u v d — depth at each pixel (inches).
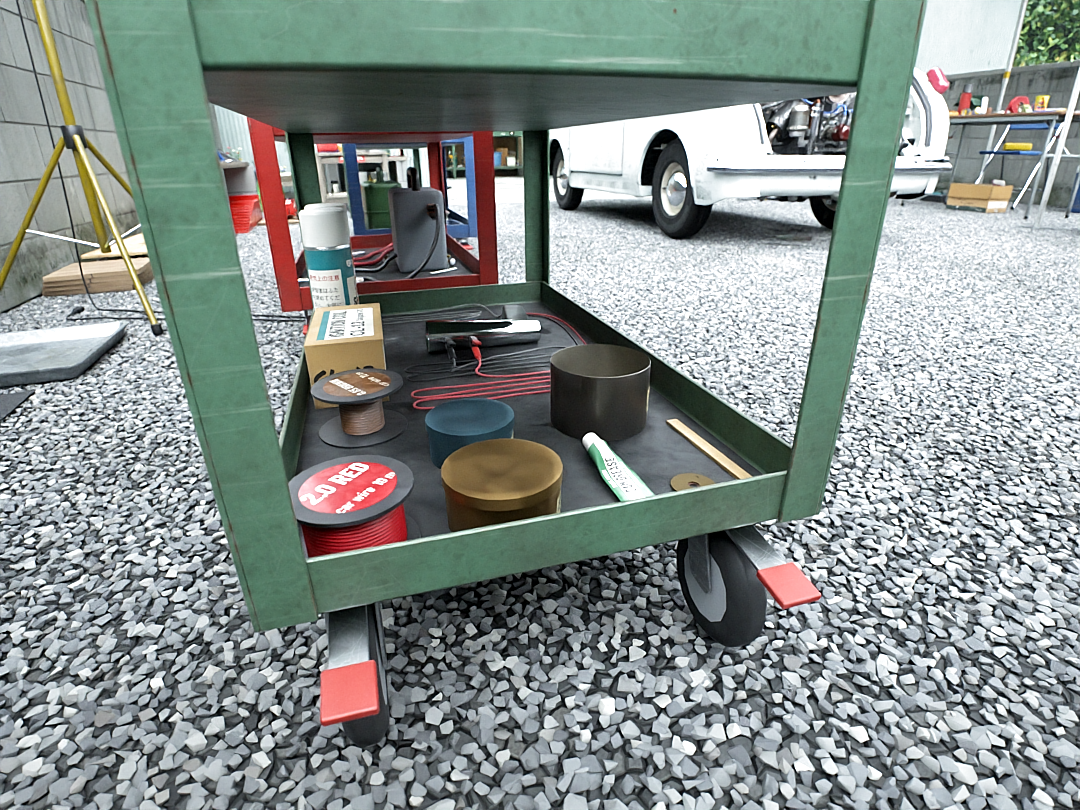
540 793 16.05
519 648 21.22
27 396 43.45
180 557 25.94
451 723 18.20
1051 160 195.79
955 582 23.71
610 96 15.68
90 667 20.15
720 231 129.38
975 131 219.85
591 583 24.41
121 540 27.12
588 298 71.72
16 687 19.34
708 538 19.71
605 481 19.88
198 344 11.03
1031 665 19.87
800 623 22.09
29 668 20.13
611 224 142.81
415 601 23.53
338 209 31.39
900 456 33.93
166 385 45.90
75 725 18.02
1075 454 33.52
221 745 17.54
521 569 15.74
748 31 11.84
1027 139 202.16
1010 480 31.32
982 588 23.57
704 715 18.25
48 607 23.14
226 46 9.47
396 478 16.32
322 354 24.94
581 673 19.87
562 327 37.18
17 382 45.77
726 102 17.65
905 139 106.78
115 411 41.25
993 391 42.49
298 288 42.44
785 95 15.37
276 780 16.63
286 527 13.07
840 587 23.88
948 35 244.74
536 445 18.38
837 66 12.70
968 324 59.50
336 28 9.82
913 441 35.75
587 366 25.55
